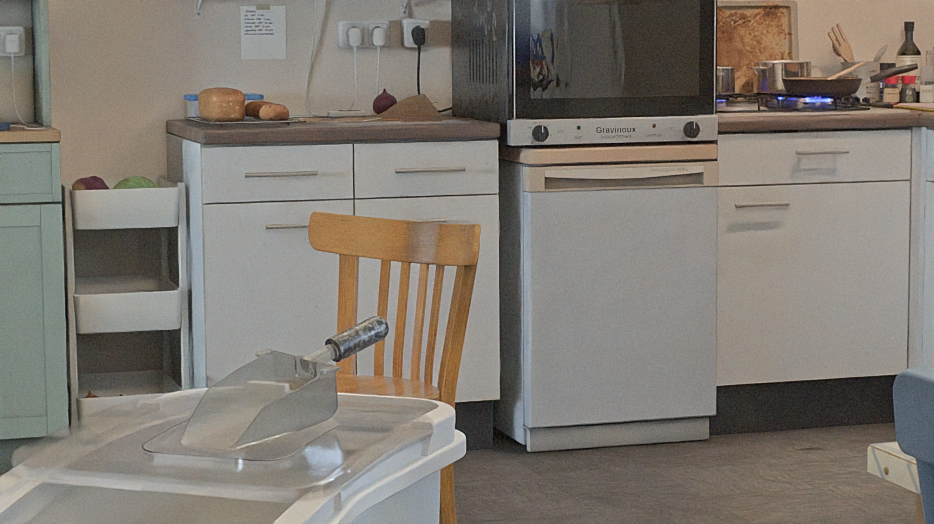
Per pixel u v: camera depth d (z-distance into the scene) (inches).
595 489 205.57
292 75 234.46
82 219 213.79
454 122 219.07
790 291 229.91
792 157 228.14
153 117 230.48
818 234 230.11
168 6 229.58
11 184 209.81
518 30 215.64
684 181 223.91
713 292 225.34
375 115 236.55
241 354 212.85
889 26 255.26
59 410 213.64
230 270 211.53
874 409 236.92
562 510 196.97
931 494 65.86
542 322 220.02
